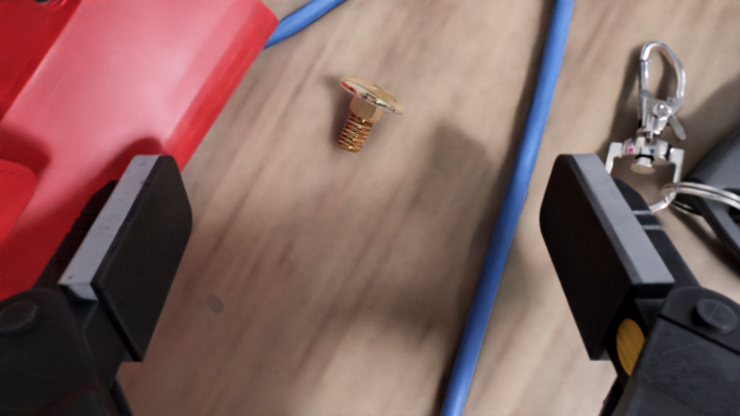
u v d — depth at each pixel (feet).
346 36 0.499
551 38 0.449
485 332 0.437
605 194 0.299
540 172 0.450
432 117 0.473
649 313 0.249
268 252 0.480
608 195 0.299
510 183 0.439
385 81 0.486
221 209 0.494
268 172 0.492
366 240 0.466
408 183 0.468
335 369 0.453
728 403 0.196
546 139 0.453
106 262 0.259
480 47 0.475
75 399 0.182
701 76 0.439
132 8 0.415
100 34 0.411
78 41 0.406
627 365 0.260
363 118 0.446
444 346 0.441
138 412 0.477
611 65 0.453
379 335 0.452
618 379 0.273
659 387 0.201
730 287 0.412
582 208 0.304
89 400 0.181
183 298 0.487
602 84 0.452
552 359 0.426
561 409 0.419
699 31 0.445
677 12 0.451
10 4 0.320
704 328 0.223
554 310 0.431
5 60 0.353
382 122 0.480
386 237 0.463
